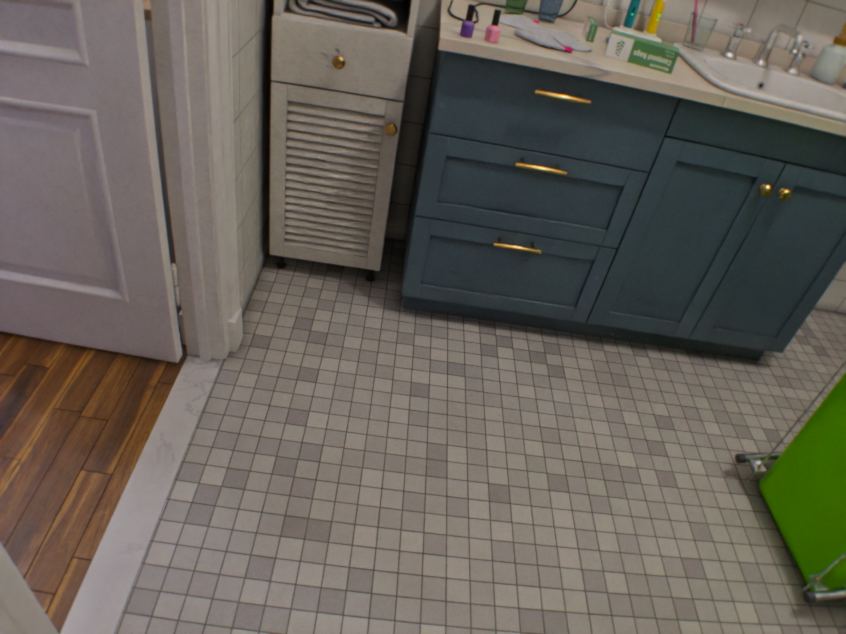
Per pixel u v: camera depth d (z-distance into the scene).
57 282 1.448
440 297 1.834
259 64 1.533
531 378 1.784
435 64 1.785
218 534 1.251
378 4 1.487
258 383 1.595
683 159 1.519
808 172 1.523
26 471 1.277
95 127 1.172
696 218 1.636
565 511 1.439
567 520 1.420
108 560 1.163
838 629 1.288
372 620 1.166
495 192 1.610
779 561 1.414
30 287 1.458
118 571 1.150
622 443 1.640
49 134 1.194
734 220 1.630
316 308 1.871
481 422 1.619
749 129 1.458
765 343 1.908
